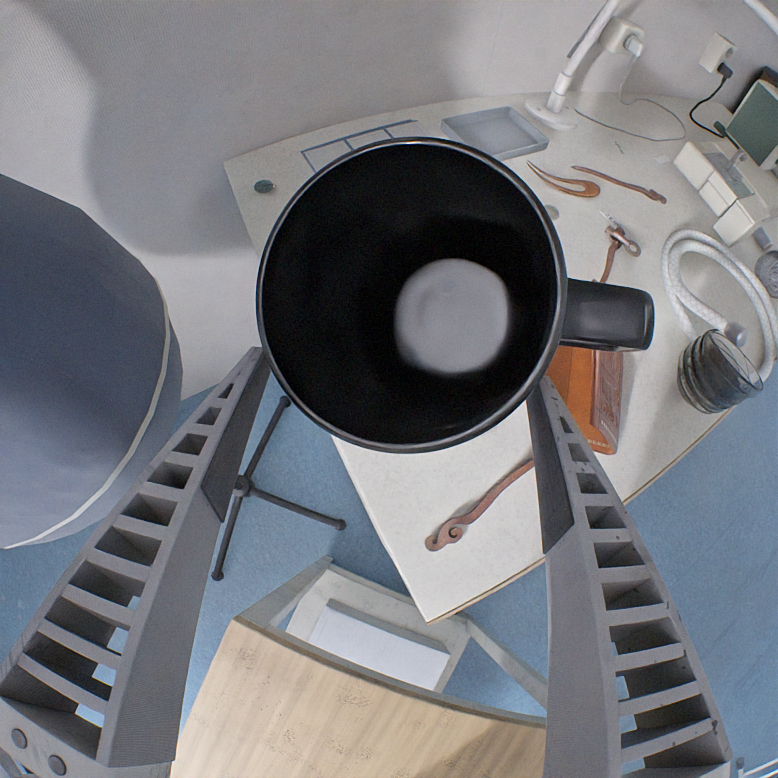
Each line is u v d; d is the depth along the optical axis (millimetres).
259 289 115
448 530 359
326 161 489
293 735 261
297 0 315
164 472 88
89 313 200
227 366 1051
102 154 377
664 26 451
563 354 413
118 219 485
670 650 57
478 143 519
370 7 358
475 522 362
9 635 831
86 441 218
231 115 436
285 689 277
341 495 1090
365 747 261
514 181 90
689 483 1125
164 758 52
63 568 954
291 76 420
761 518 1081
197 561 82
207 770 238
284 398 1148
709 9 382
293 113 480
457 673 939
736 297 469
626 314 98
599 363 344
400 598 889
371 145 101
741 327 322
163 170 458
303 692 277
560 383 402
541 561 351
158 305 287
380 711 274
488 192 112
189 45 311
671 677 57
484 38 454
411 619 858
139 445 272
